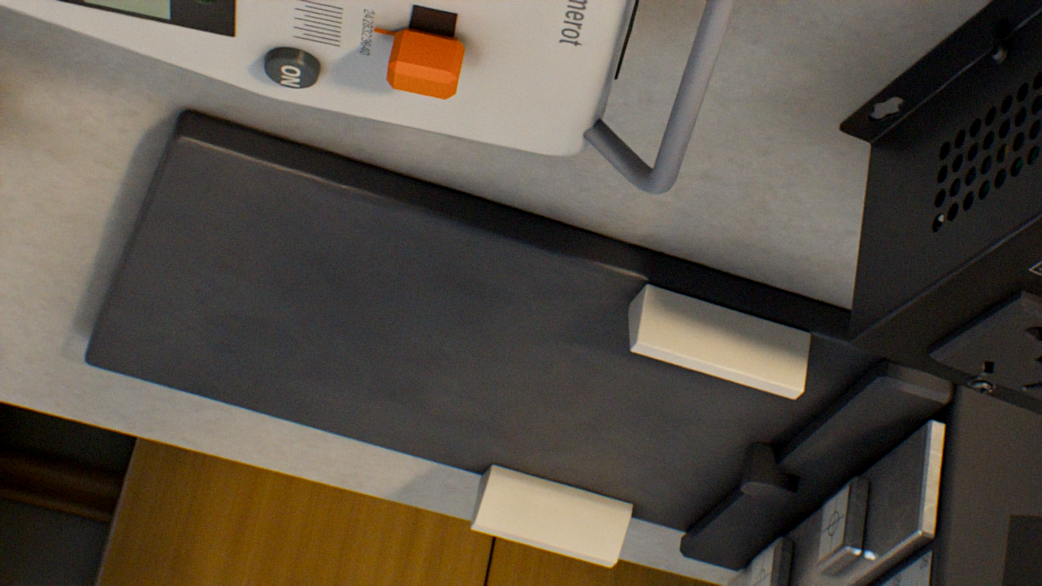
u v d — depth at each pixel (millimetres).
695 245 744
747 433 824
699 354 738
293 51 573
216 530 2621
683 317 742
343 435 879
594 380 807
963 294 612
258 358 834
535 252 738
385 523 2677
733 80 662
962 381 653
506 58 563
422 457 885
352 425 870
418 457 886
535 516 881
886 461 783
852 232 722
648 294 741
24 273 834
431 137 713
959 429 756
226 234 759
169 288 798
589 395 818
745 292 753
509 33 554
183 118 717
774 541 845
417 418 856
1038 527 126
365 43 567
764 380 741
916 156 646
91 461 3017
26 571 2968
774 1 627
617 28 550
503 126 589
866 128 670
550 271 746
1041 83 615
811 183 702
